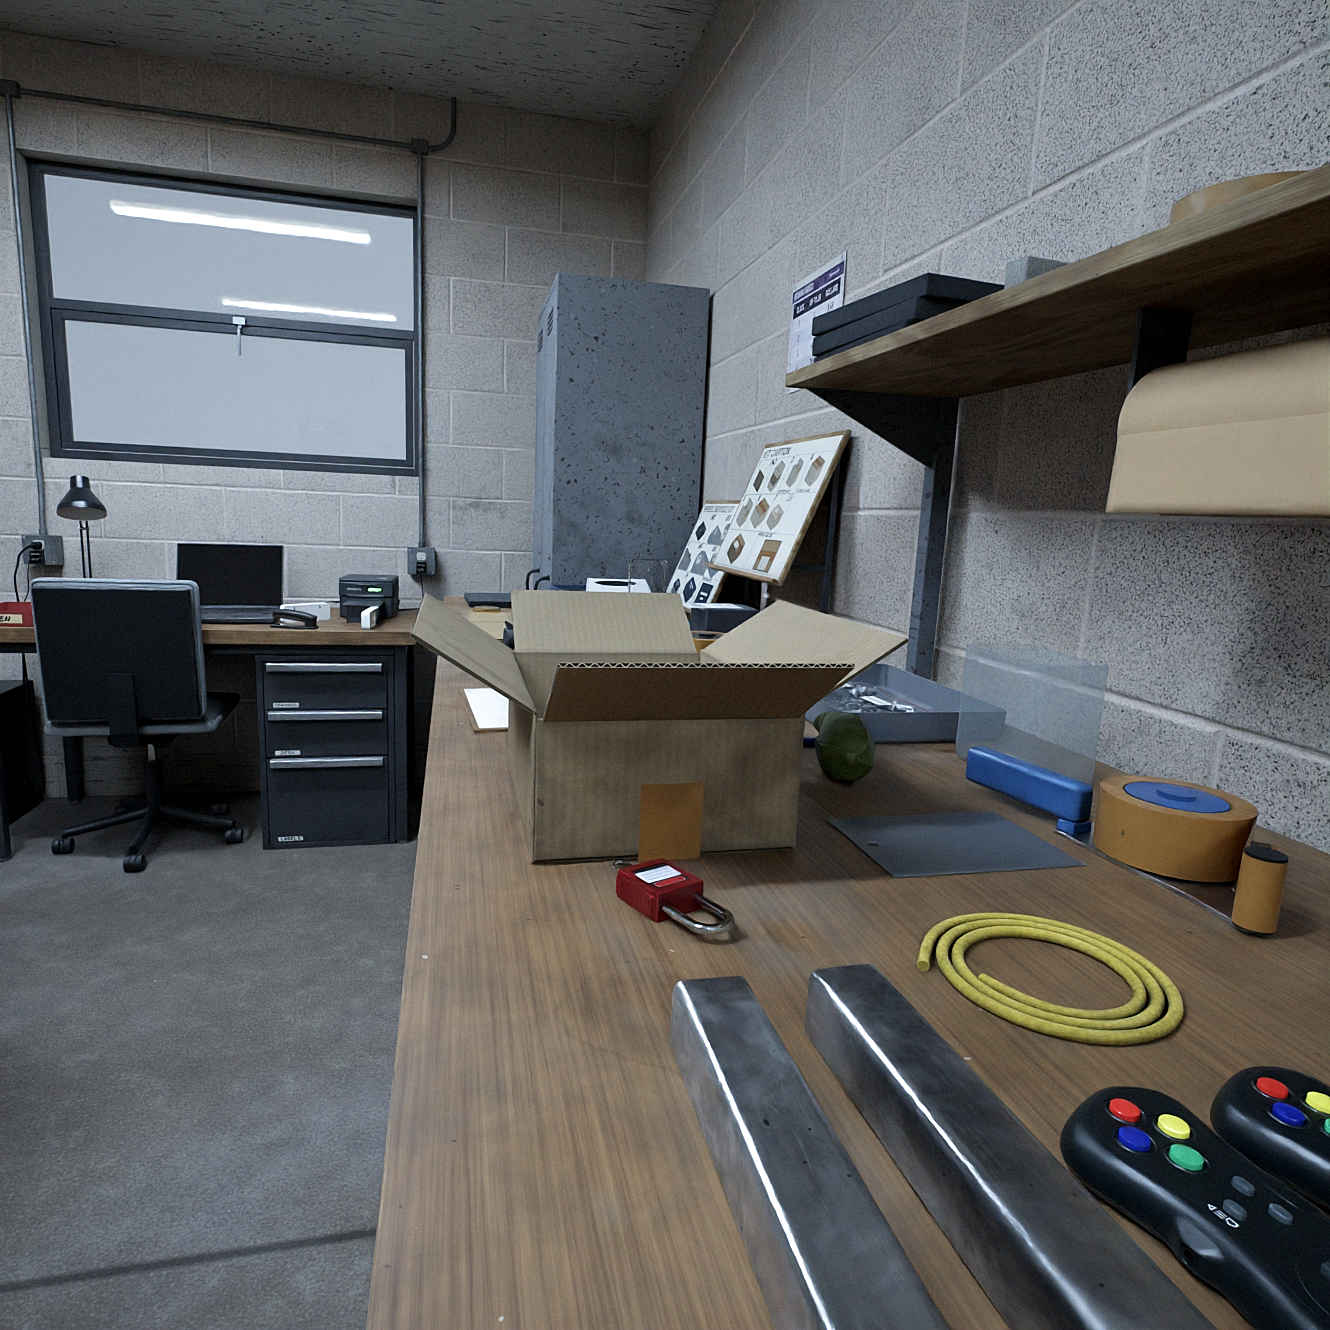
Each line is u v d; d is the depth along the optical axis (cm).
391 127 305.6
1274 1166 34.1
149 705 254.2
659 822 63.3
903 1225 31.7
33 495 300.2
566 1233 30.7
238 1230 135.5
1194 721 86.7
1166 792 67.0
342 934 228.8
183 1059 175.6
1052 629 106.9
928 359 95.8
